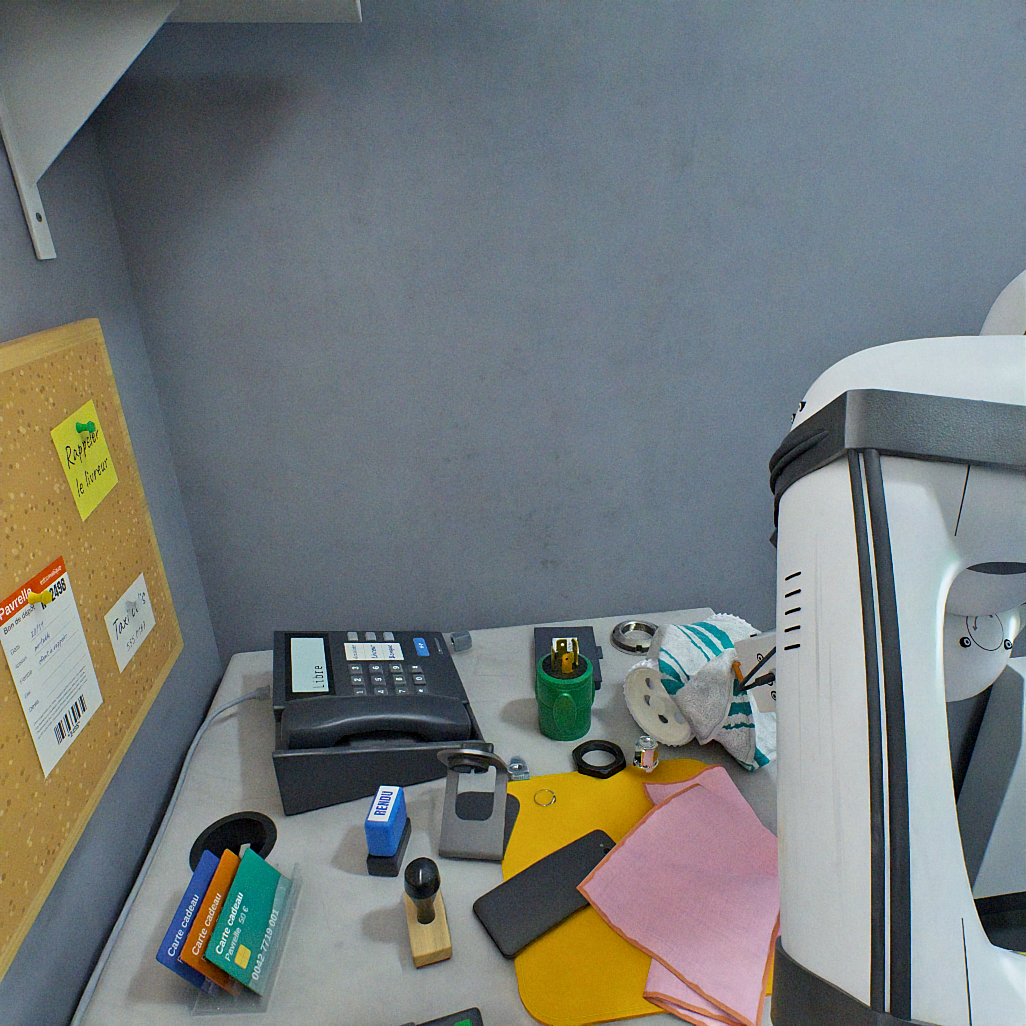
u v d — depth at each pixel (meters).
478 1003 0.466
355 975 0.486
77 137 0.612
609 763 0.667
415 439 0.802
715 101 0.704
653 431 0.837
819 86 0.712
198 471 0.782
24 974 0.449
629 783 0.638
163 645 0.677
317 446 0.789
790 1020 0.191
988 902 1.288
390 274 0.728
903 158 0.751
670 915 0.505
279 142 0.667
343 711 0.625
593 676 0.770
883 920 0.167
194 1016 0.464
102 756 0.544
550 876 0.537
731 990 0.455
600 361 0.795
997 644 0.413
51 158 0.514
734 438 0.855
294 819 0.615
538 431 0.818
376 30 0.643
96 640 0.549
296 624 0.876
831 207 0.761
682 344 0.800
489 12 0.649
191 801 0.638
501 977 0.482
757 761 0.657
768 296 0.791
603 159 0.711
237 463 0.785
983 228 0.793
